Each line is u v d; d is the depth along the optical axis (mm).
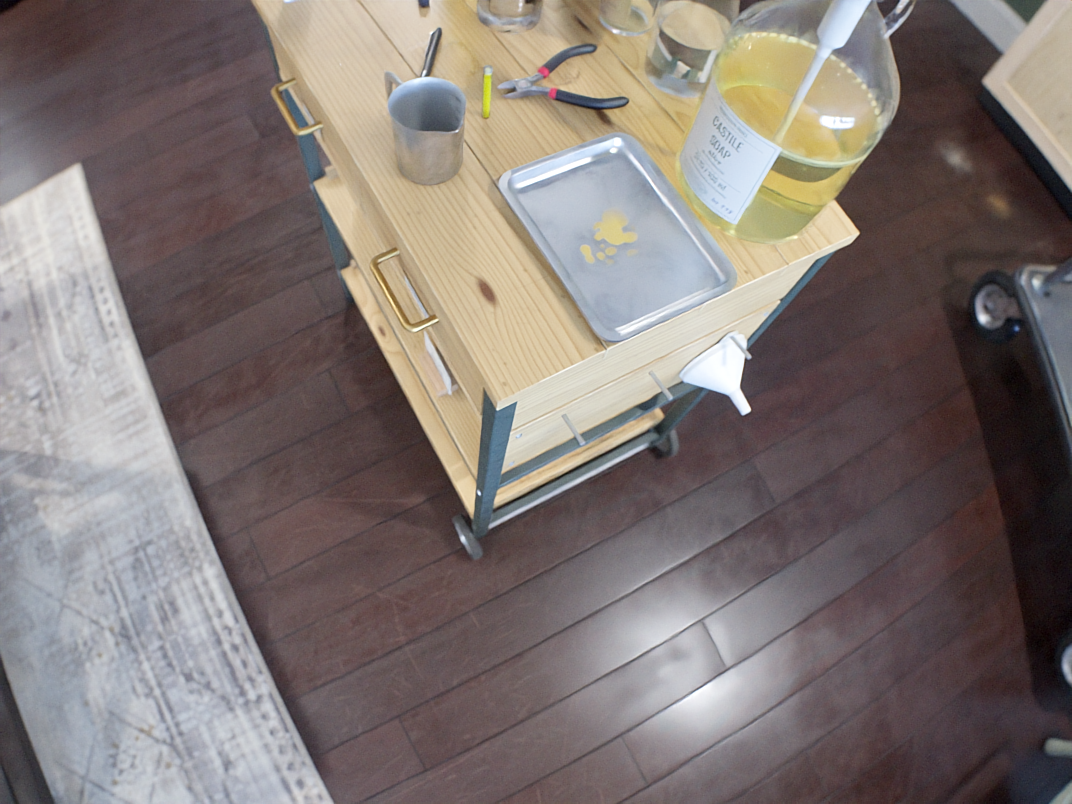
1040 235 1621
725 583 1378
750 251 617
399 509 1423
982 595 1357
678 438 1458
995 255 1595
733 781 1274
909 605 1357
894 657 1329
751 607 1364
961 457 1443
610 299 599
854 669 1325
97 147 1694
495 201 631
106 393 1493
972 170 1675
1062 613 1339
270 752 1295
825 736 1292
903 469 1436
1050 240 1618
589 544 1402
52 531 1411
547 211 623
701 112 532
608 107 655
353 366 1505
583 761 1292
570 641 1353
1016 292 1266
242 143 1677
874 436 1457
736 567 1386
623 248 612
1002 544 1387
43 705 1313
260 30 1799
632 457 1448
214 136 1687
